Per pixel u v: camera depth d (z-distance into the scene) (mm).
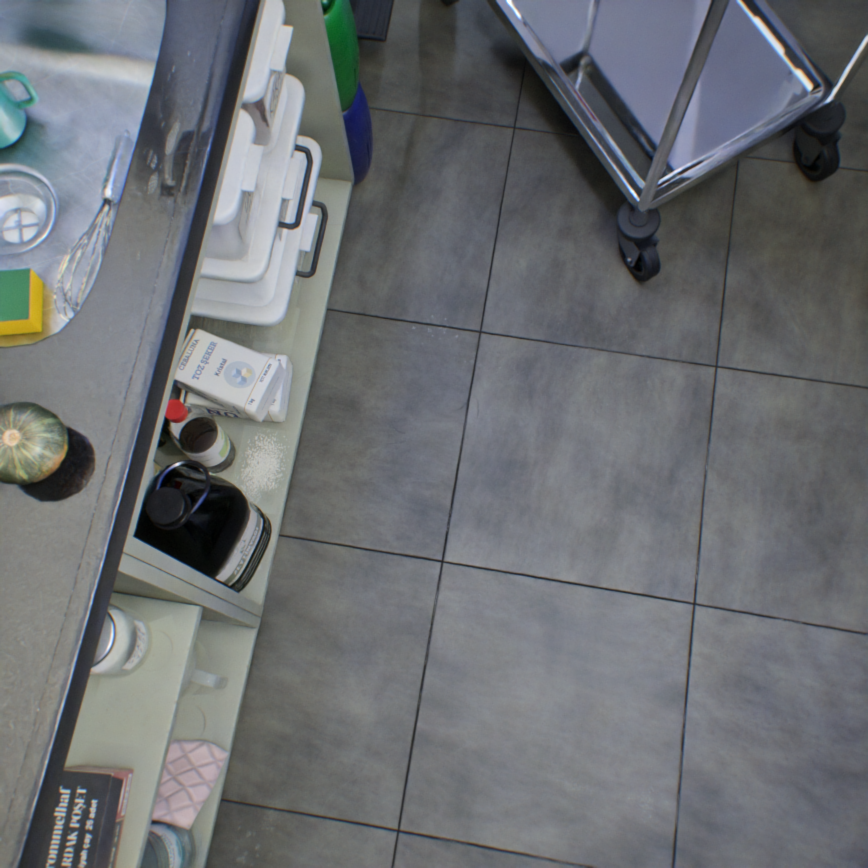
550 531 1773
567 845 1632
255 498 1678
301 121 1676
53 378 912
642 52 1825
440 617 1735
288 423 1714
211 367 1592
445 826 1643
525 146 1988
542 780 1659
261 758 1677
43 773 819
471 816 1646
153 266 941
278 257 1621
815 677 1698
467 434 1825
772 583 1742
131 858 1197
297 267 1709
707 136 1775
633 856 1626
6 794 815
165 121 984
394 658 1717
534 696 1696
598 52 1828
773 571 1747
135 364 914
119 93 1218
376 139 1998
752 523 1771
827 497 1782
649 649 1714
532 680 1703
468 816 1646
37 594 858
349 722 1690
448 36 2061
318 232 1813
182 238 949
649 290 1898
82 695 869
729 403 1833
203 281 1526
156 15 1143
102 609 880
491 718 1687
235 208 1277
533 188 1962
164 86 995
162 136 979
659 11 1848
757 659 1707
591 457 1809
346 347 1877
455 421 1833
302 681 1710
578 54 1827
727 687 1695
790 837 1631
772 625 1722
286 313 1706
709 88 1802
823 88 1778
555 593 1743
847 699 1687
